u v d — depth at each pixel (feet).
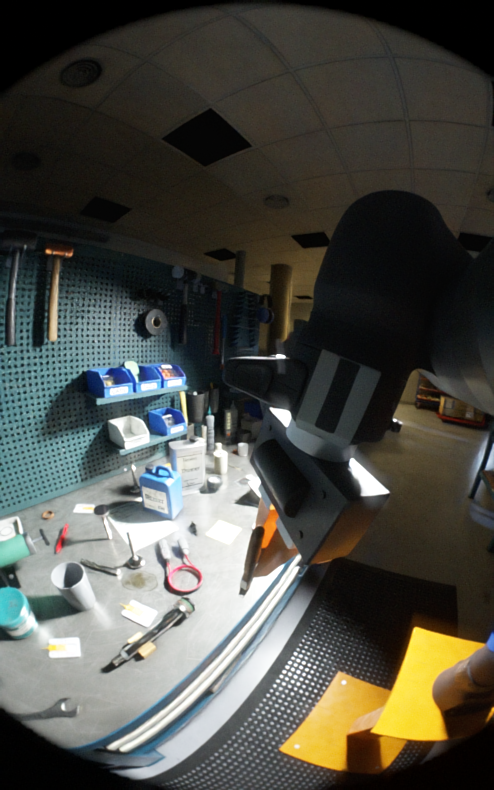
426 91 1.458
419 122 2.449
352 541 0.503
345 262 0.425
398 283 0.384
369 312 0.421
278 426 0.715
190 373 3.726
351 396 0.453
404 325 0.419
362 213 0.393
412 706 0.617
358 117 2.921
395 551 4.924
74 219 7.228
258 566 0.738
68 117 2.108
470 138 2.161
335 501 0.451
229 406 4.737
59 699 0.342
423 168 4.000
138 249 10.844
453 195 4.598
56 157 3.353
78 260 1.929
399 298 0.392
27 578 1.062
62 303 1.922
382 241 0.375
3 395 1.565
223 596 1.396
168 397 3.432
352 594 3.829
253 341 4.861
